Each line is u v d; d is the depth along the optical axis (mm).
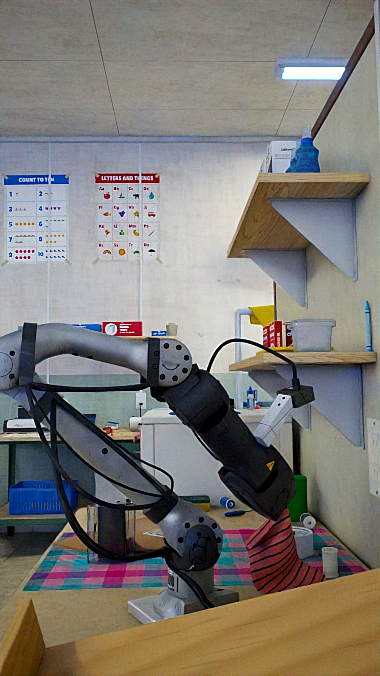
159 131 4448
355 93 1114
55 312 4412
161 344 804
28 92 3834
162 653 437
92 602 878
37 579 982
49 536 4135
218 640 437
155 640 454
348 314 1171
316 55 3441
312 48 3368
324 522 1375
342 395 1097
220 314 4445
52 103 3987
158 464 1598
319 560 1069
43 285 4428
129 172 4525
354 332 1133
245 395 4395
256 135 4540
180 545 768
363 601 442
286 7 2998
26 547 3860
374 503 1029
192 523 774
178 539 768
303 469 1594
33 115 4161
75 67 3540
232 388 4397
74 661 452
